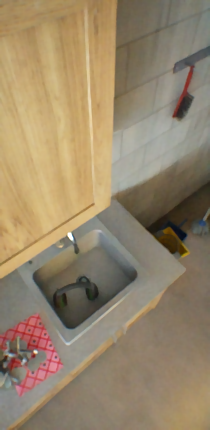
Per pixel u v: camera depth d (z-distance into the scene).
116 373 2.001
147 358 2.054
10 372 1.215
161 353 2.072
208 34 1.281
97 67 0.573
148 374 1.998
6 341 1.280
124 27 0.956
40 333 1.299
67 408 1.888
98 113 0.667
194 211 2.769
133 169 1.689
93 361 2.043
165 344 2.106
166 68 1.250
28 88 0.513
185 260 2.481
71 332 1.303
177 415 1.868
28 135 0.585
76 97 0.600
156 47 1.120
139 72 1.154
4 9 0.397
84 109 0.639
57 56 0.507
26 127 0.568
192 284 2.361
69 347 1.270
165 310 2.243
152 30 1.047
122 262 1.580
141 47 1.068
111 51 0.568
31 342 1.278
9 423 1.118
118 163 1.529
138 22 0.980
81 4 0.464
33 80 0.508
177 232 2.633
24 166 0.637
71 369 1.222
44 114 0.576
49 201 0.791
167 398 1.920
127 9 0.916
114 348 2.091
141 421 1.850
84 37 0.517
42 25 0.453
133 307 1.368
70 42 0.505
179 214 2.749
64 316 1.508
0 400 1.160
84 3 0.466
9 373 1.194
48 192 0.760
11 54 0.452
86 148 0.739
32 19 0.430
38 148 0.628
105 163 0.831
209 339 2.125
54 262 1.549
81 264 1.672
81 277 1.627
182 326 2.177
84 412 1.876
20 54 0.462
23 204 0.725
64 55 0.515
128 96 1.210
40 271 1.512
